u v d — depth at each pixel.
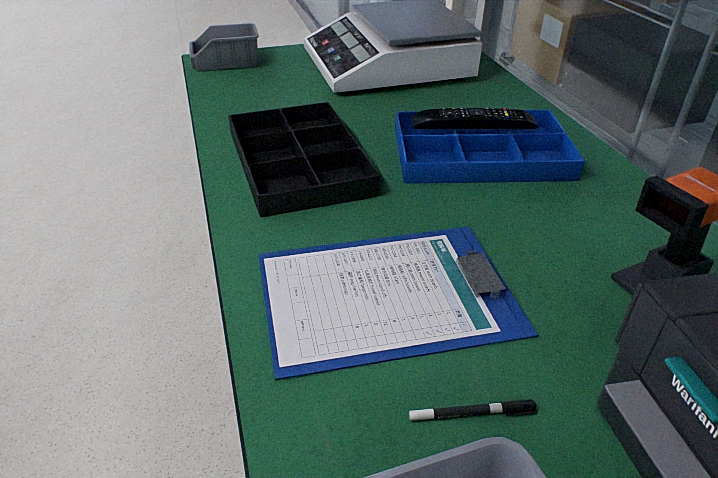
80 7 4.352
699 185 0.659
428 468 0.423
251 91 1.281
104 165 2.507
